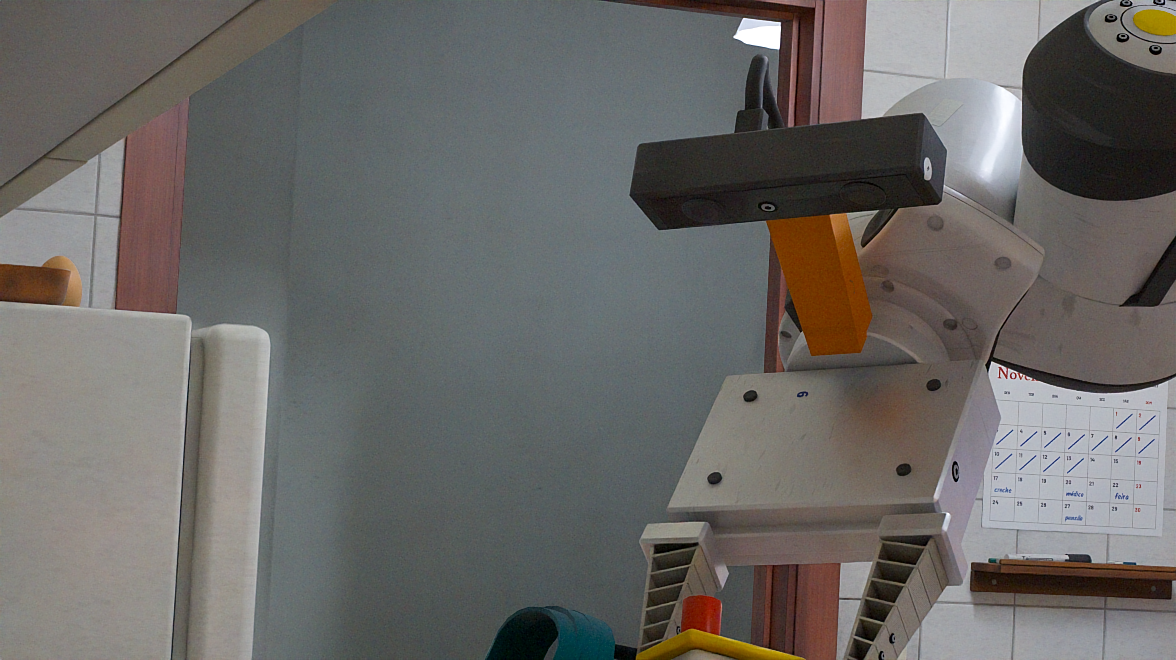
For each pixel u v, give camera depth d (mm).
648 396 5708
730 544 1039
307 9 659
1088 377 1149
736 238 5796
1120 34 1071
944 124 1171
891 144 1000
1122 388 1151
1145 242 1092
